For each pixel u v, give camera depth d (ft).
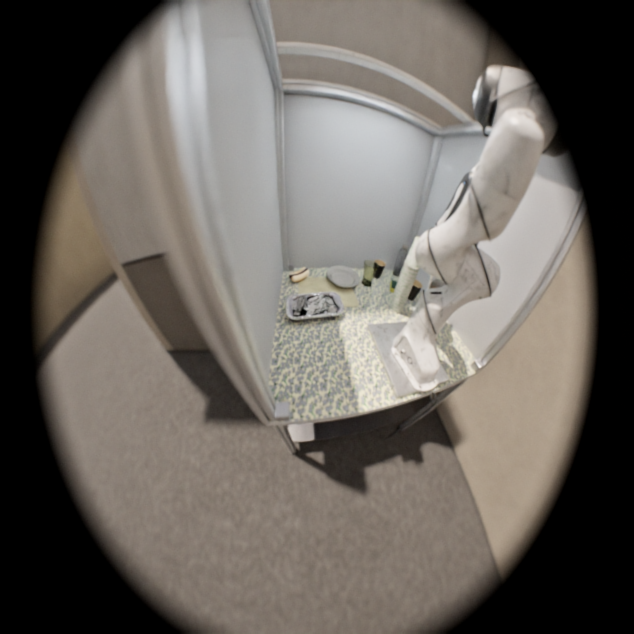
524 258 0.906
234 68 0.443
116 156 1.251
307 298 2.305
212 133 0.417
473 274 0.836
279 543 1.822
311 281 2.843
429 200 2.393
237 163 0.684
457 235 0.798
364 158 2.135
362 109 1.696
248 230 0.943
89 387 2.544
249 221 0.955
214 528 1.772
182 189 0.238
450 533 1.567
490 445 1.838
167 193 0.238
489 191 0.497
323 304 2.127
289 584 1.349
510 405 1.581
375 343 1.819
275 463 2.844
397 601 1.003
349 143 1.996
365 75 1.519
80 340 3.640
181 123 0.177
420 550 1.536
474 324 1.680
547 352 1.001
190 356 4.509
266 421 1.160
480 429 2.160
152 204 0.233
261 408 0.997
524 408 1.292
